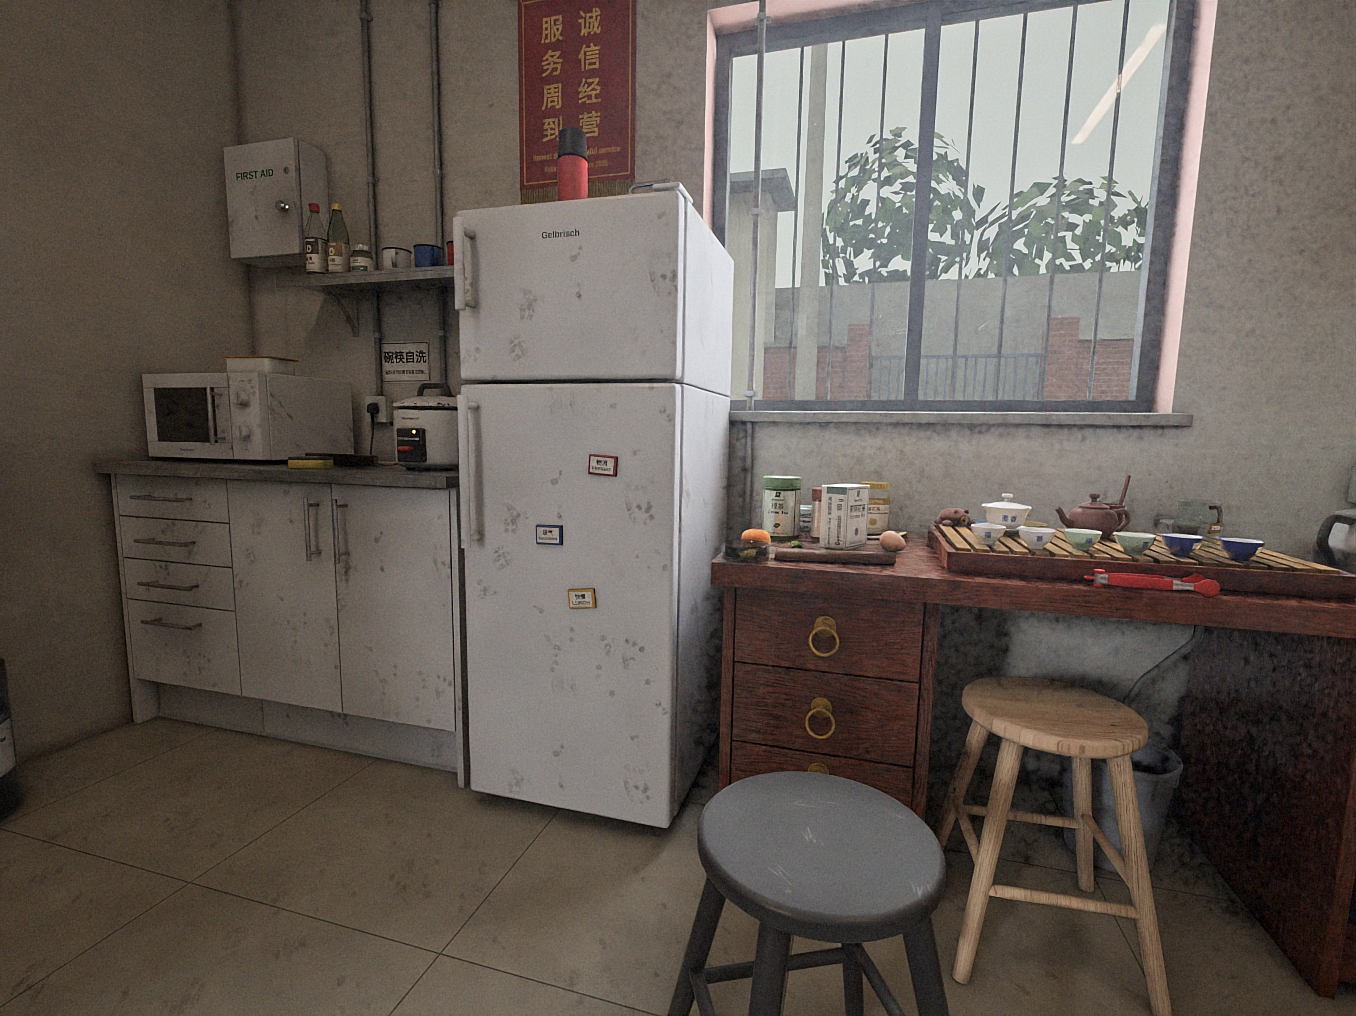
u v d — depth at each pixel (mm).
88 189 1842
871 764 1251
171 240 2066
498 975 1100
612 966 1123
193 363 2153
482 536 1495
